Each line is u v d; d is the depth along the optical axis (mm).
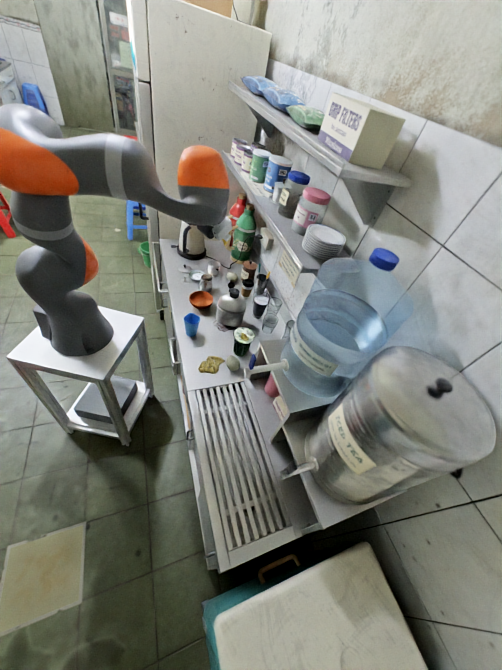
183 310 1330
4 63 3901
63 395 1754
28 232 720
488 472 612
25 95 4376
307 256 878
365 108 612
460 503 679
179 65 1192
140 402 1697
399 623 748
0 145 521
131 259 2843
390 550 916
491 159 550
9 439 1525
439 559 748
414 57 673
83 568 1251
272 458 945
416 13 658
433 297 690
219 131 1424
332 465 671
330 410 705
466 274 613
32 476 1438
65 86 4695
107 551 1309
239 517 854
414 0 659
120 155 587
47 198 691
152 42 1116
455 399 520
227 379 1121
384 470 550
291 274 1347
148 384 1727
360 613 744
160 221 1680
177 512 1475
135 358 2058
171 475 1587
